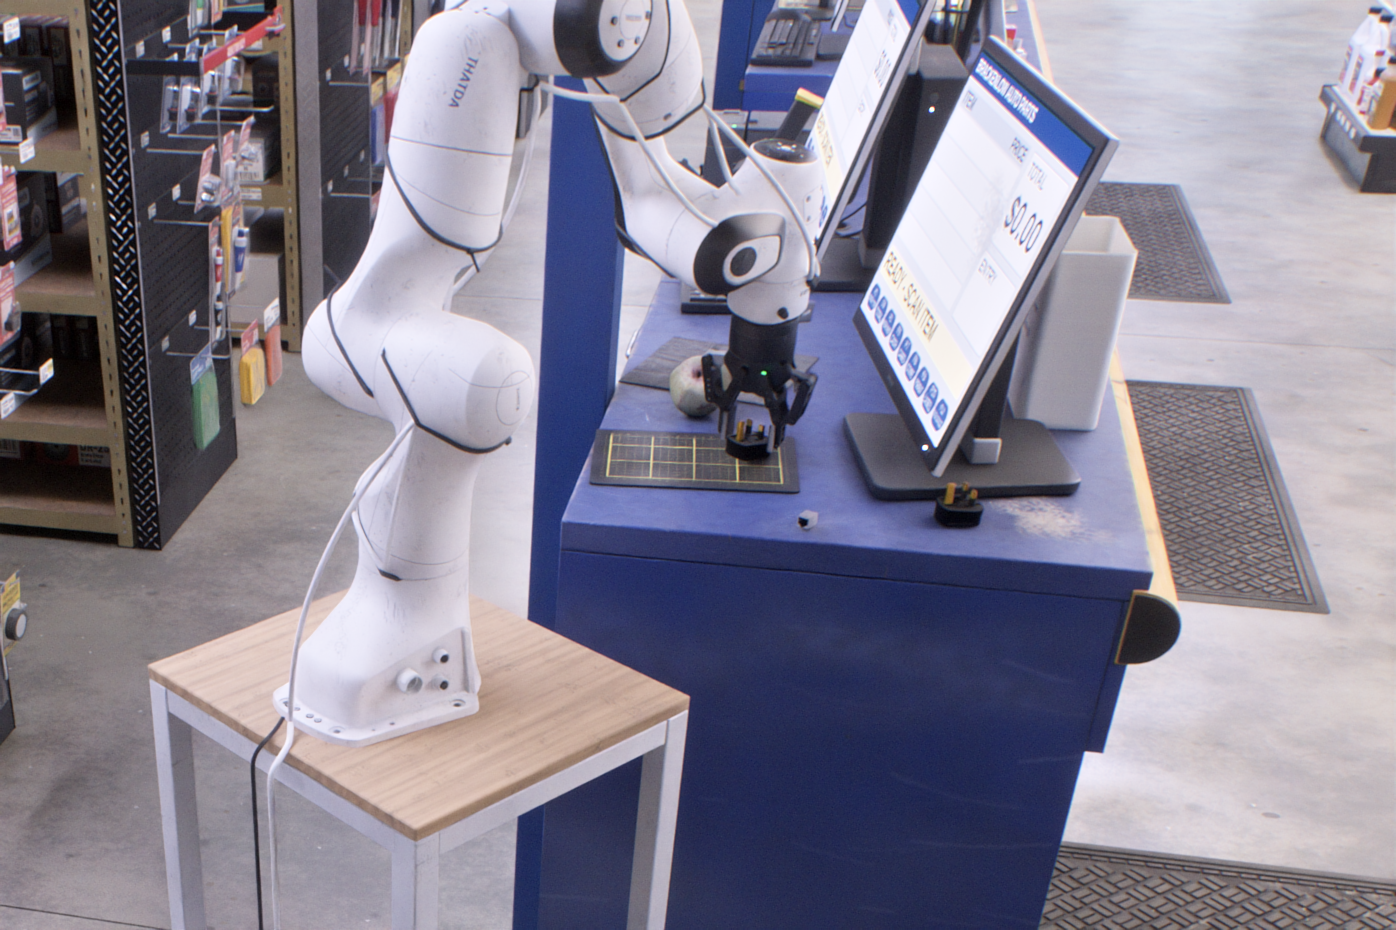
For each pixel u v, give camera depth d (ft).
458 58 5.027
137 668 12.807
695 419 7.385
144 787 11.489
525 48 5.172
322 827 11.056
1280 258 20.046
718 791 7.069
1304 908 10.104
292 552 14.343
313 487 15.412
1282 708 11.948
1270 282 19.355
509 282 20.028
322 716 5.934
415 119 5.120
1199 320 18.396
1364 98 22.595
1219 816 10.909
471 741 5.854
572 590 6.744
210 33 13.419
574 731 5.890
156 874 10.684
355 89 18.022
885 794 6.880
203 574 14.051
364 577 5.889
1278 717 11.853
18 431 14.153
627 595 6.696
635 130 5.607
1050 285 6.890
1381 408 16.290
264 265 17.886
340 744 5.852
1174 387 16.797
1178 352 17.632
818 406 7.471
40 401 14.463
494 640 6.428
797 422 7.330
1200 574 13.591
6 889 10.595
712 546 6.498
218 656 6.381
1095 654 6.344
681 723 6.100
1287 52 29.048
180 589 13.842
